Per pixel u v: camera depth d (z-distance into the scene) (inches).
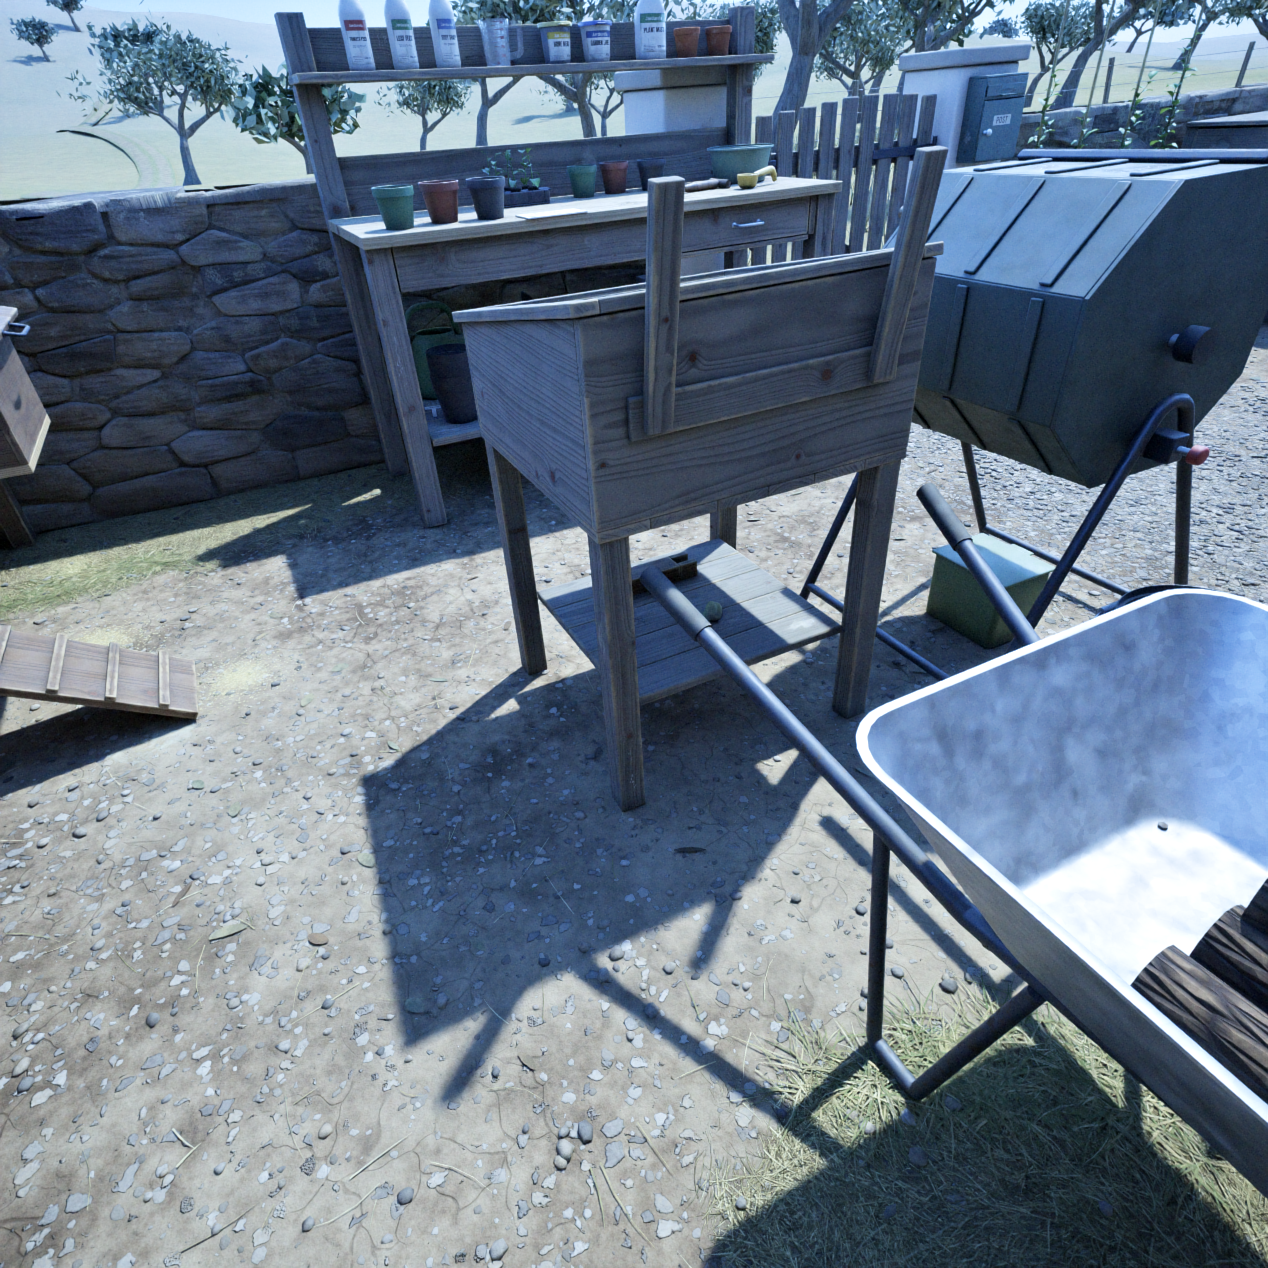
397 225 86.26
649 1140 40.69
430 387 109.86
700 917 51.58
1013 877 36.53
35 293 95.11
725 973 48.22
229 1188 40.22
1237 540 88.60
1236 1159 26.12
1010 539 86.18
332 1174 40.42
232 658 79.67
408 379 92.55
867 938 49.76
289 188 101.05
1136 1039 25.97
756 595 67.81
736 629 63.62
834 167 136.21
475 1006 47.31
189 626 85.15
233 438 111.84
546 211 93.14
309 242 104.94
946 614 77.20
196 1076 44.96
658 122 117.46
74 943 52.71
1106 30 139.49
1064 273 51.10
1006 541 86.72
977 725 35.20
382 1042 45.83
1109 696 38.29
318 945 51.41
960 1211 37.74
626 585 49.07
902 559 89.24
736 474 48.59
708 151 118.16
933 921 50.53
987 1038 36.24
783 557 91.05
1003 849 36.20
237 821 61.01
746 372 45.37
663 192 35.72
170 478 110.29
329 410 116.17
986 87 133.15
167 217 97.11
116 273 97.45
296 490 115.43
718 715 68.39
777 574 87.88
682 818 58.79
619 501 45.62
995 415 58.24
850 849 55.58
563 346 42.19
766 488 50.23
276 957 50.88
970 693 34.94
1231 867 37.11
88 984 50.16
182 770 66.28
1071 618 77.64
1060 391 52.54
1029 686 36.27
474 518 104.56
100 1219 39.57
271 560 97.20
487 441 62.03
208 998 48.81
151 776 65.90
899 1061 42.56
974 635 74.75
